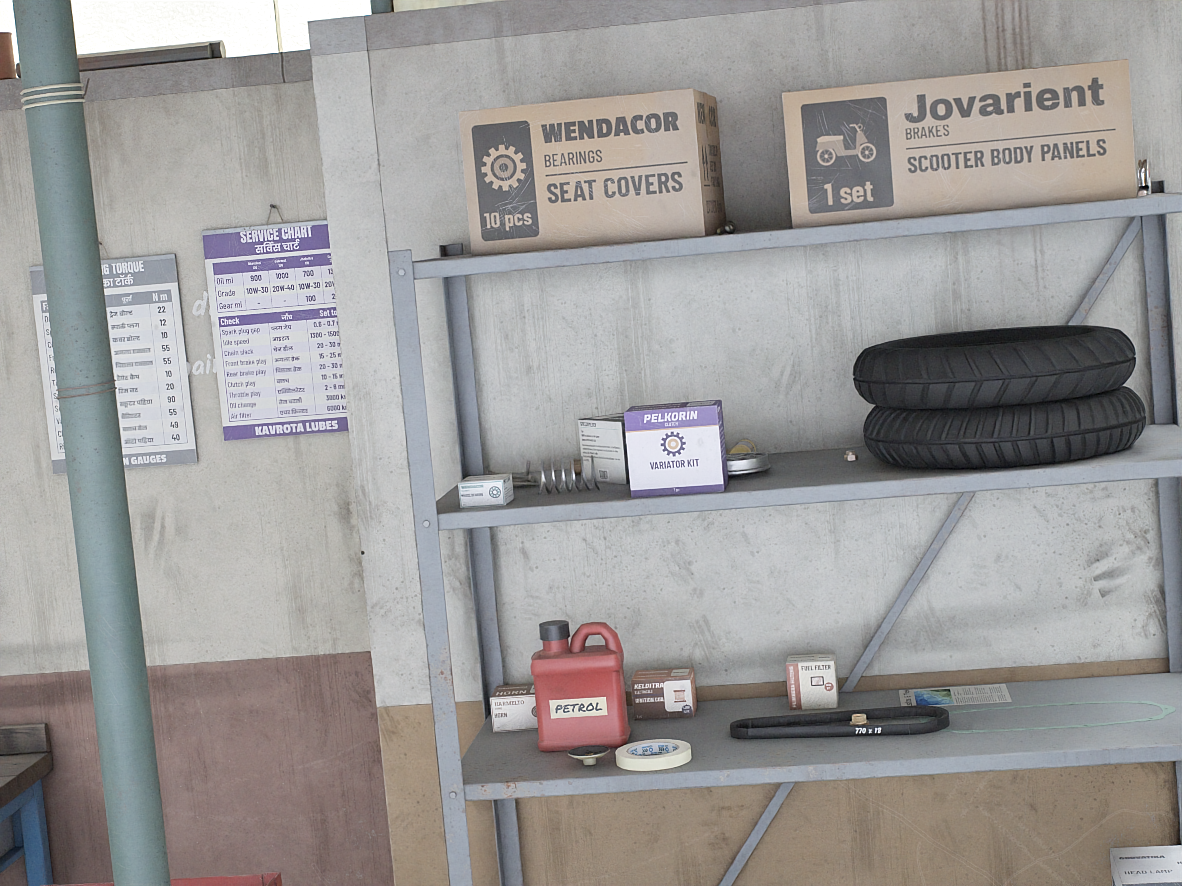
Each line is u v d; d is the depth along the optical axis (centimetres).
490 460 361.0
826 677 345.5
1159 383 345.0
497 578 363.2
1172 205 297.6
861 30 346.2
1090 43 342.5
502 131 315.4
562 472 323.5
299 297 411.6
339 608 418.6
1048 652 354.2
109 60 412.4
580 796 365.9
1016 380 303.4
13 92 414.3
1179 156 342.9
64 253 217.9
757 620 359.0
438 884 370.5
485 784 318.2
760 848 363.4
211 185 412.0
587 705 332.1
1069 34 342.7
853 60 346.9
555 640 333.1
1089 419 307.2
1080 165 303.9
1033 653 354.5
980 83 304.2
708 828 364.0
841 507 355.3
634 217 313.3
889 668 357.4
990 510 352.6
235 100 409.6
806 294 352.0
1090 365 306.0
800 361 353.3
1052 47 343.2
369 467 363.5
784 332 353.1
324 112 357.5
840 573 356.6
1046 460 306.7
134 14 437.3
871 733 325.6
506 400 359.6
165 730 425.5
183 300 415.2
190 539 420.4
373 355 361.2
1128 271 345.8
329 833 424.1
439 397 360.8
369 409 362.4
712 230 321.4
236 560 419.9
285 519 417.8
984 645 355.2
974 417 307.6
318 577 418.4
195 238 413.5
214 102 410.1
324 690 420.9
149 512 420.7
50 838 430.7
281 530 418.2
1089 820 356.6
